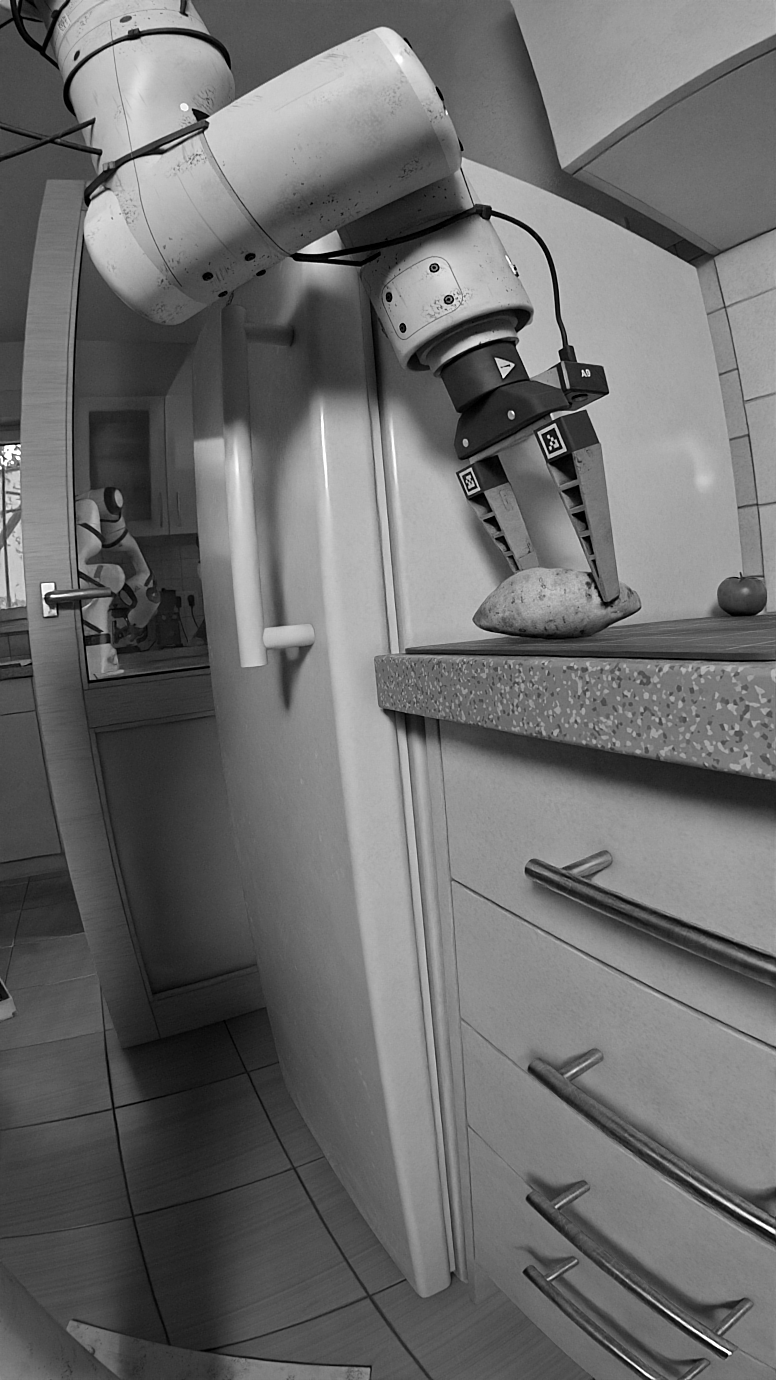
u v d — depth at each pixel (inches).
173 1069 42.94
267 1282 22.97
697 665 8.09
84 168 53.71
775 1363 6.35
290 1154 33.95
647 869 11.11
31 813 84.25
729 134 16.51
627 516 23.36
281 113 8.16
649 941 11.15
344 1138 26.14
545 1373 15.96
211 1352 17.36
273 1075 42.73
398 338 13.36
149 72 8.03
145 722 45.83
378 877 18.30
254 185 9.12
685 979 10.33
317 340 16.37
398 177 9.66
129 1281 21.49
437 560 18.81
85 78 8.07
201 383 31.04
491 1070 17.28
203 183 8.98
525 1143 15.90
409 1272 21.40
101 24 7.26
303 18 36.90
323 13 36.51
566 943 13.68
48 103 39.87
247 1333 19.08
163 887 47.66
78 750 42.89
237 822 34.70
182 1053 45.21
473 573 19.53
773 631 12.23
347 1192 30.48
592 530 13.38
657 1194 10.86
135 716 45.30
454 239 11.71
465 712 13.47
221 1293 21.78
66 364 40.07
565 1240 14.24
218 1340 18.30
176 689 47.04
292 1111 38.46
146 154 8.85
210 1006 49.00
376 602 17.81
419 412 18.20
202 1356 16.72
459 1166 20.98
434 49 42.88
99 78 7.99
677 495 25.16
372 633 17.79
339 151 8.76
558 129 19.92
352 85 7.77
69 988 54.53
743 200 21.10
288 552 19.76
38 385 39.07
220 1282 22.61
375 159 9.05
